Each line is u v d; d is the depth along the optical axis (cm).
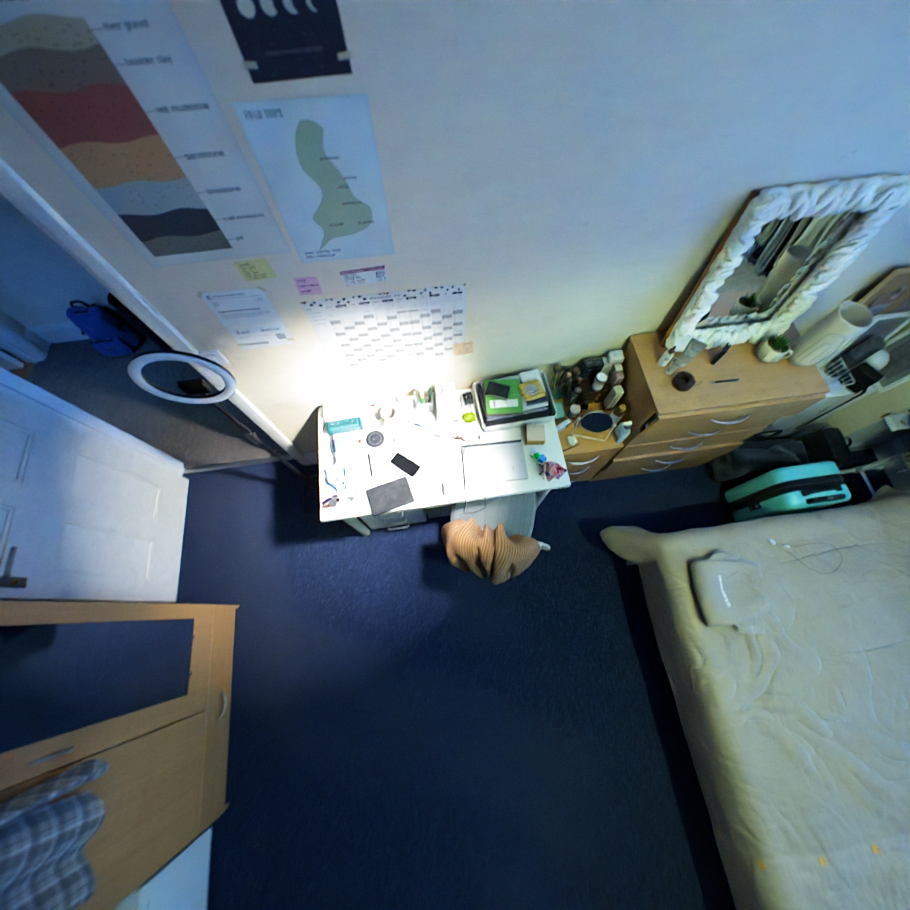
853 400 229.0
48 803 117.9
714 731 166.7
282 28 75.5
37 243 234.2
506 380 192.5
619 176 113.0
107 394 288.4
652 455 225.0
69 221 102.4
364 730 214.6
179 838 165.3
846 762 157.9
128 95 81.2
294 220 110.8
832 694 166.4
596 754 211.1
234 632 231.8
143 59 76.7
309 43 78.0
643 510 258.8
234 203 104.2
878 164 121.7
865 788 155.3
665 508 259.3
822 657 172.2
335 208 109.4
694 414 172.6
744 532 191.0
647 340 184.0
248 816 201.2
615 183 114.8
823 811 152.8
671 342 175.4
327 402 202.4
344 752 211.0
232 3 71.6
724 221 133.2
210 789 187.9
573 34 82.7
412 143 97.3
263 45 77.3
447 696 220.5
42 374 294.3
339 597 239.0
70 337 301.8
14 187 92.0
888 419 214.2
